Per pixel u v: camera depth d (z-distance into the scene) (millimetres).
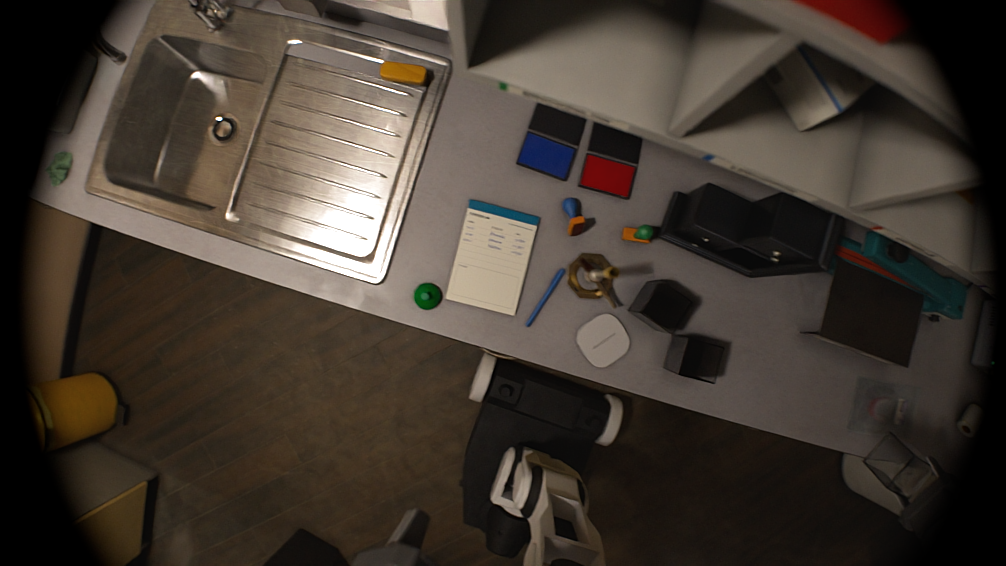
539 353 890
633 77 454
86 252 1632
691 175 902
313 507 1756
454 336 881
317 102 865
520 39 447
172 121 995
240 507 1739
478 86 877
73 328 1649
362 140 871
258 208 862
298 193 866
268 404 1742
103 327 1698
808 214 698
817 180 466
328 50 861
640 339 901
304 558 1578
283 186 864
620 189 884
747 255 890
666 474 1830
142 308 1708
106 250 1695
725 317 909
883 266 778
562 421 1611
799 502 1866
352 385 1759
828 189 467
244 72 964
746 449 1848
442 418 1779
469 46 415
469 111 877
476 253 872
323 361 1752
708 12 419
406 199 869
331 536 1761
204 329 1724
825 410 925
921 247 479
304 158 865
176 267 1715
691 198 842
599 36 452
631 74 454
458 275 871
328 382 1754
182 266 1716
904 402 929
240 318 1732
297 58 861
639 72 454
